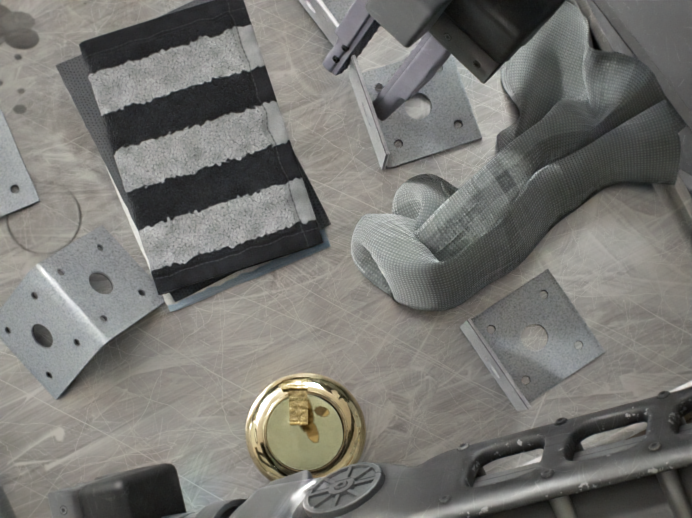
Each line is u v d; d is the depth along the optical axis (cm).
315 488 77.8
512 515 73.1
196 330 101.9
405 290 99.3
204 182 101.6
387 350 101.9
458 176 103.0
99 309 98.4
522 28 85.8
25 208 102.6
